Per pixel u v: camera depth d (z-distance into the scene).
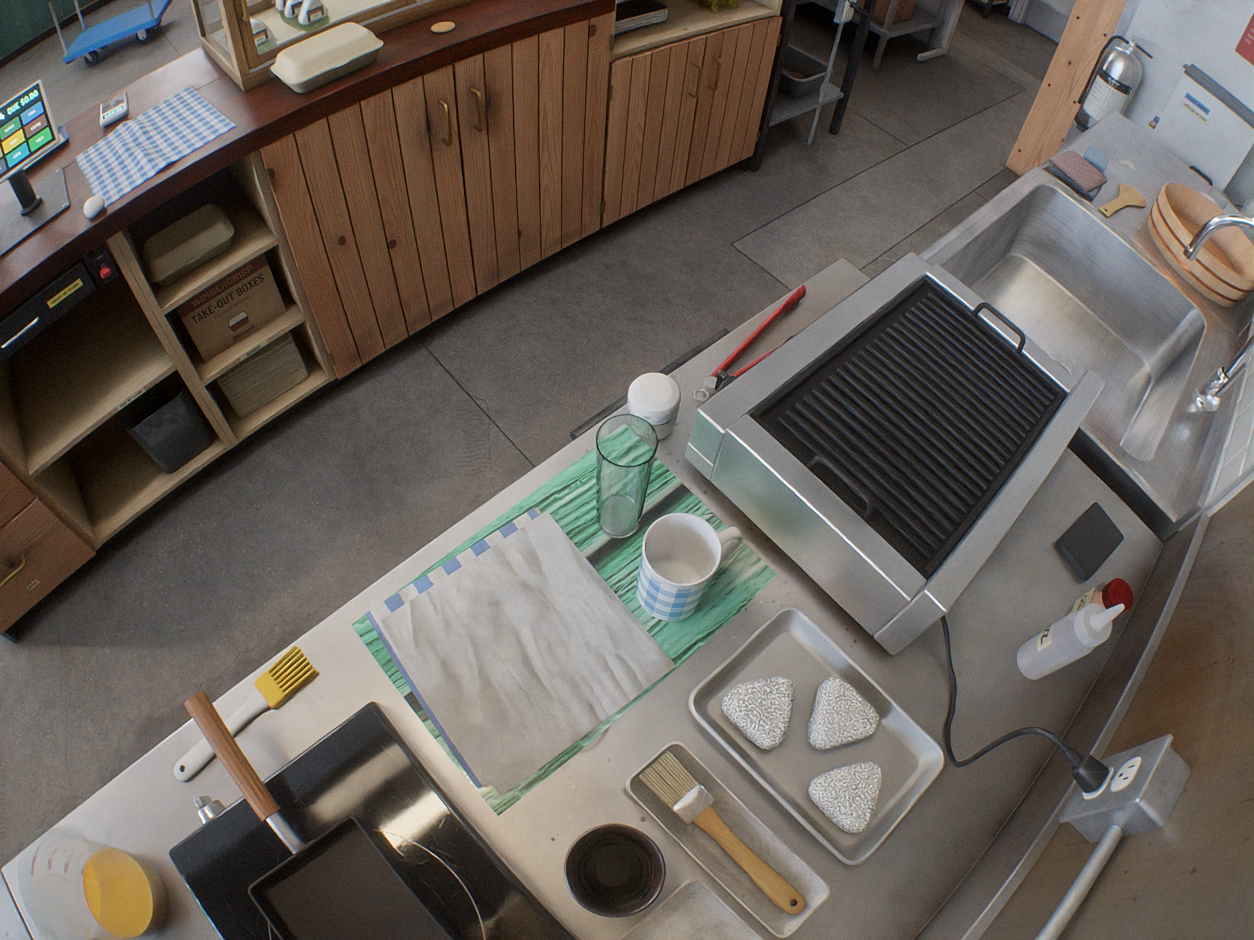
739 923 0.576
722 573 0.789
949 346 0.847
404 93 1.378
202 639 1.534
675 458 0.864
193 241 1.306
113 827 0.550
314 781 0.569
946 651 0.741
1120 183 1.395
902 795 0.661
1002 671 0.745
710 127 2.257
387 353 2.041
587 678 0.711
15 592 1.319
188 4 3.677
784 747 0.689
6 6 3.102
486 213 1.843
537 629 0.734
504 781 0.647
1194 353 1.103
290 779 0.566
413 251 1.748
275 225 1.392
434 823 0.564
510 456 1.895
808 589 0.787
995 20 4.255
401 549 1.727
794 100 2.617
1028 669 0.729
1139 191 1.395
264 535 1.704
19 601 1.344
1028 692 0.732
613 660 0.724
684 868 0.618
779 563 0.802
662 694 0.713
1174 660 0.592
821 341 0.830
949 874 0.618
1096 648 0.764
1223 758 0.378
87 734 1.340
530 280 2.241
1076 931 0.378
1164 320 1.253
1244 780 0.331
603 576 0.776
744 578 0.787
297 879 0.513
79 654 1.447
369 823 0.556
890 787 0.669
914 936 0.581
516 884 0.546
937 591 0.626
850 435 0.759
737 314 2.232
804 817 0.638
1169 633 0.654
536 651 0.722
